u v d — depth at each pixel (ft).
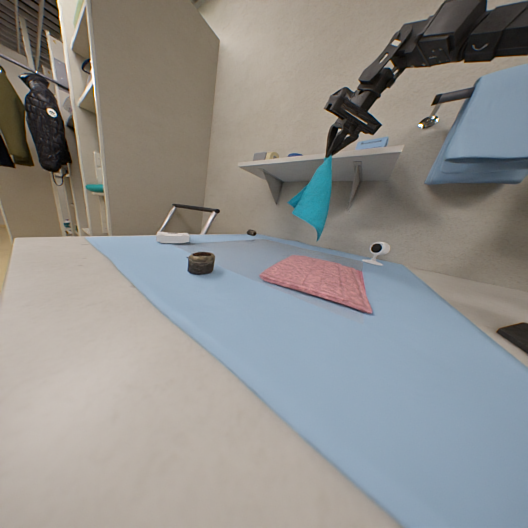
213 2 2.992
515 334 0.624
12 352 0.323
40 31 4.172
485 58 0.678
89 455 0.209
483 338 0.595
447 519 0.192
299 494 0.202
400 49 0.798
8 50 3.890
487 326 0.703
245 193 3.196
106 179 2.468
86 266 0.747
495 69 1.391
